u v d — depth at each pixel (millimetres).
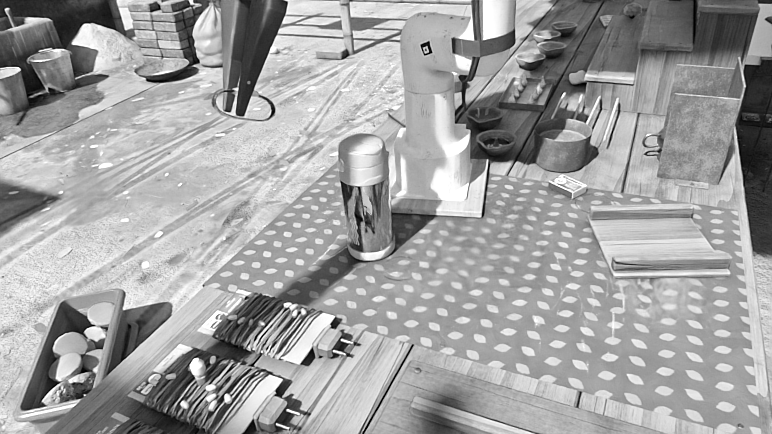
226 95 612
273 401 583
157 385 610
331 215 927
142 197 2729
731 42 1054
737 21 1033
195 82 4177
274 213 2521
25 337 1935
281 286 779
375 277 782
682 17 1252
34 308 2065
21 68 4148
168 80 4263
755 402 569
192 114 3631
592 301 712
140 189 2801
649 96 1167
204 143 3224
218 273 814
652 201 898
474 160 1032
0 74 3912
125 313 2012
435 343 669
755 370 603
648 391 590
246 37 577
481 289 746
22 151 3307
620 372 614
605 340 655
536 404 565
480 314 706
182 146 3213
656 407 573
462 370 632
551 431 538
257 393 604
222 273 813
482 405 568
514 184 973
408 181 924
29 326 1980
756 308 682
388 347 669
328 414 593
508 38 753
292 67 4320
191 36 4510
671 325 668
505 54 772
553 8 2009
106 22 5387
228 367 626
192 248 2328
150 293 2098
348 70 4173
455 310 715
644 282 736
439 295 741
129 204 2679
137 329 1923
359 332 694
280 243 868
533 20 1886
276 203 2597
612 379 607
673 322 672
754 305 687
